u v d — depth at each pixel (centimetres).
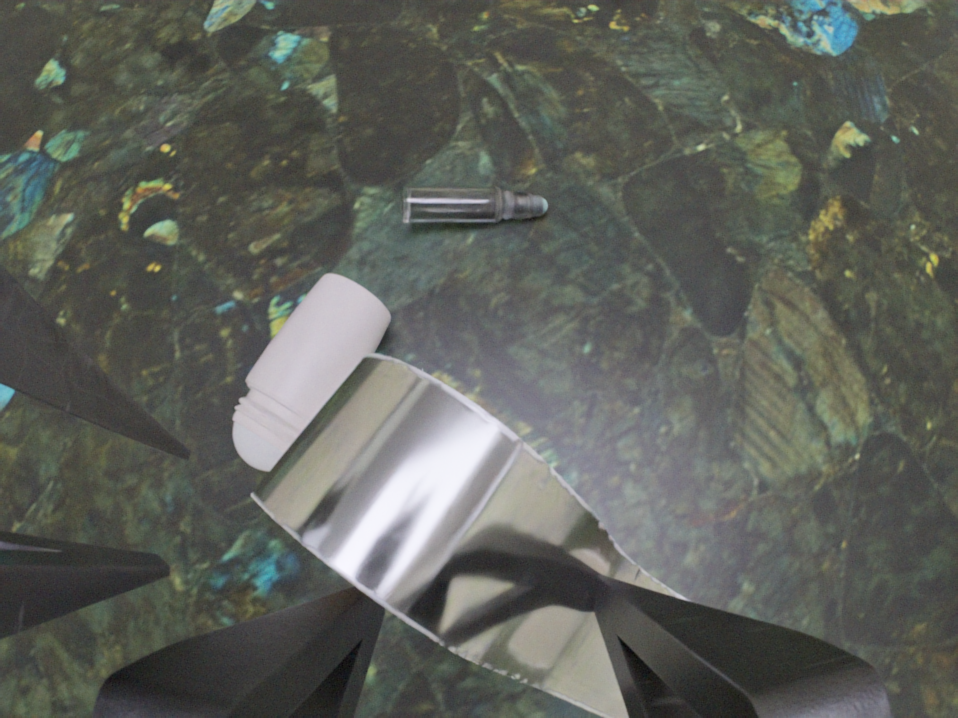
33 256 33.7
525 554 11.1
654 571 28.4
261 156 35.7
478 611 10.5
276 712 7.5
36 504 28.8
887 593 27.7
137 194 35.0
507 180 35.1
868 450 30.2
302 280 33.0
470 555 10.4
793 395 31.2
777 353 32.0
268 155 35.7
